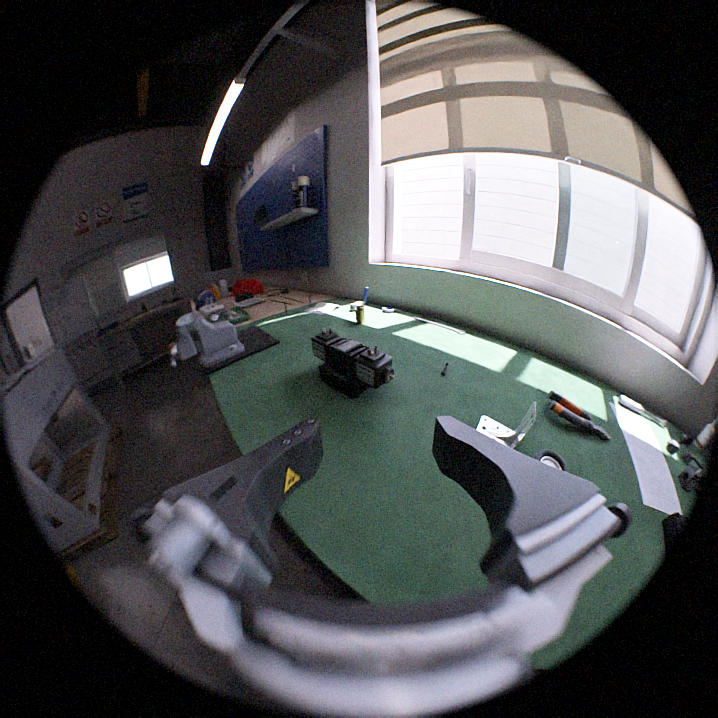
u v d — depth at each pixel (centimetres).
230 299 121.8
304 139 62.5
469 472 6.8
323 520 15.4
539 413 25.9
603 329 27.9
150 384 154.2
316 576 48.1
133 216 97.1
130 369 150.8
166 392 145.7
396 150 49.3
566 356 40.5
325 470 20.8
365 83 28.1
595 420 20.4
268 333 58.0
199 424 117.8
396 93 29.7
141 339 168.7
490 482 5.4
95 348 108.7
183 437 103.8
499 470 5.1
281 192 95.1
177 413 123.5
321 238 91.3
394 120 40.1
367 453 23.0
